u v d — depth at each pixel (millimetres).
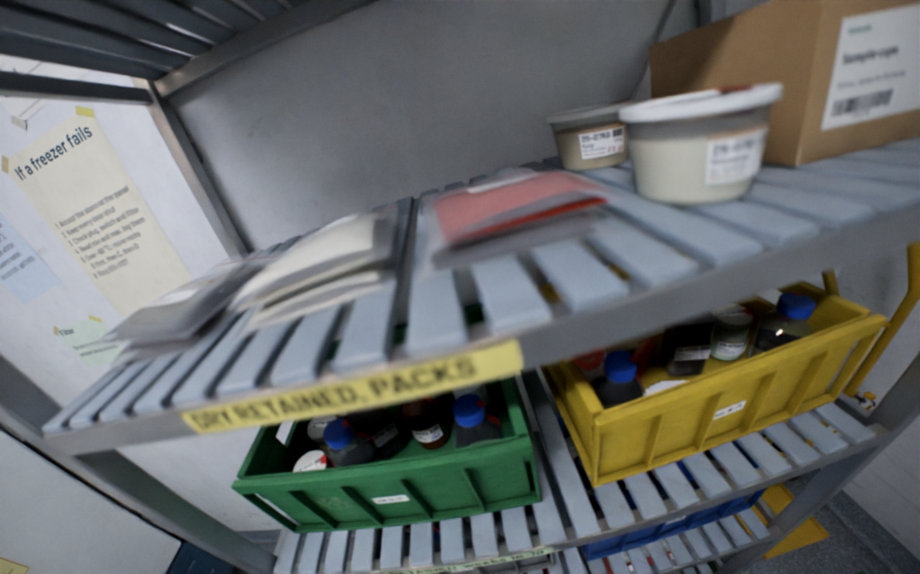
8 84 223
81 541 706
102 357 706
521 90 467
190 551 1005
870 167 168
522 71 452
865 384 655
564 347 163
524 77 457
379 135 495
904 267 528
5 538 563
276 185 524
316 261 218
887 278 566
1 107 405
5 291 591
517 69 451
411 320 181
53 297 607
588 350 165
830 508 782
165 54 346
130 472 259
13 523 586
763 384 299
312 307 239
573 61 444
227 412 180
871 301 610
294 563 384
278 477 338
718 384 276
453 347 161
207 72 402
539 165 468
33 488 648
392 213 452
